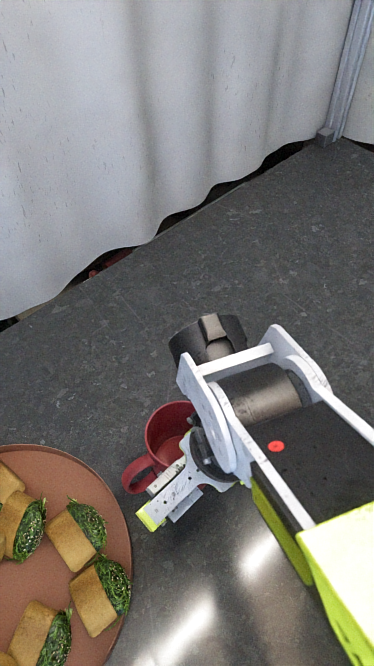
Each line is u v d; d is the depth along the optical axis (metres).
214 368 0.319
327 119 0.979
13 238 0.633
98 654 0.470
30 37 0.510
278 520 0.201
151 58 0.633
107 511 0.553
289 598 0.498
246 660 0.466
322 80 0.909
